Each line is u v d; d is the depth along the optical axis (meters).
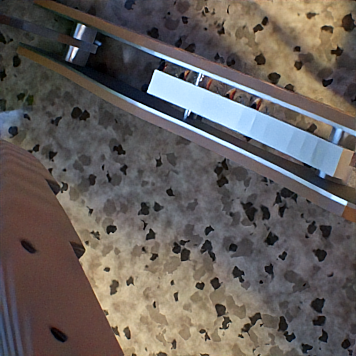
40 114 0.253
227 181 0.230
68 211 0.248
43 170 0.103
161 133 0.238
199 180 0.233
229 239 0.229
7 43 0.258
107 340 0.084
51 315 0.080
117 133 0.243
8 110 0.257
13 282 0.080
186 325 0.233
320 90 0.221
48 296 0.082
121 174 0.242
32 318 0.078
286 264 0.223
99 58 0.246
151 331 0.237
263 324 0.225
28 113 0.254
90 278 0.245
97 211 0.244
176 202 0.235
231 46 0.230
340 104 0.219
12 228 0.086
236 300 0.228
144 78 0.240
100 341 0.083
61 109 0.250
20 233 0.087
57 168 0.250
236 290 0.228
